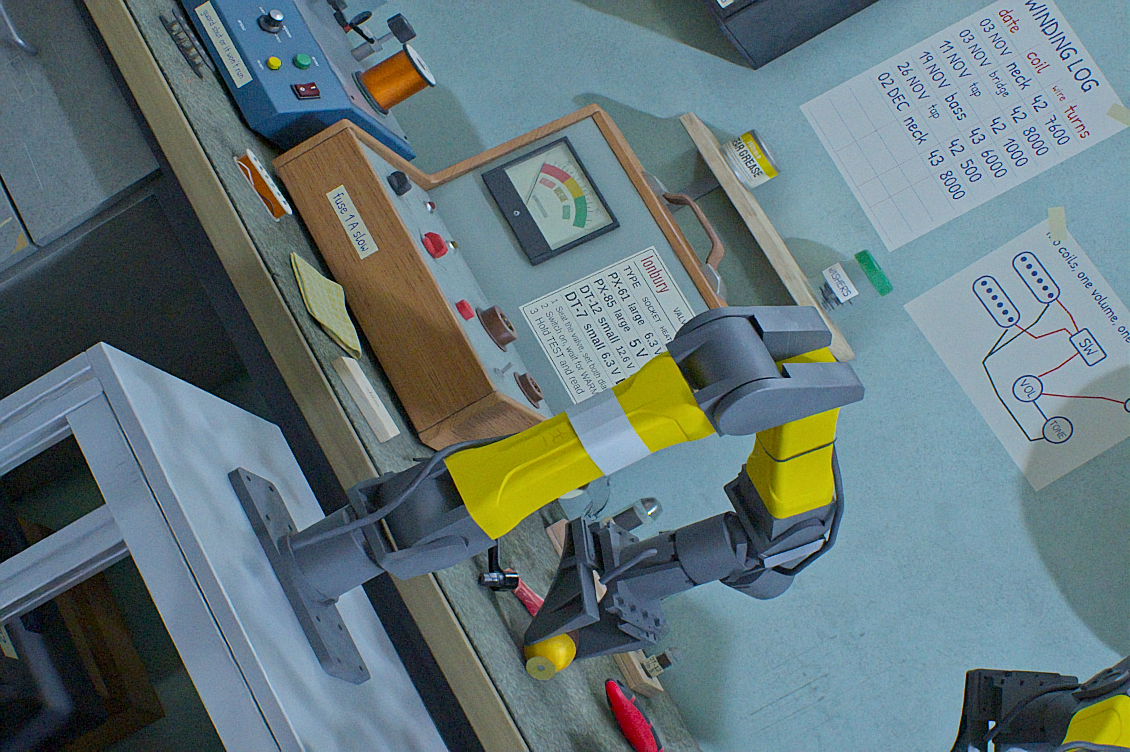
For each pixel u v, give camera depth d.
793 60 2.849
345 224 2.474
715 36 2.886
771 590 2.274
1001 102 2.761
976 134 2.761
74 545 2.234
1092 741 2.025
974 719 2.267
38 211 2.436
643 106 2.892
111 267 2.523
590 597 2.226
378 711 2.006
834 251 2.781
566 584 2.257
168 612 1.873
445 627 2.163
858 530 2.698
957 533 2.664
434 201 2.684
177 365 2.800
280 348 2.274
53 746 2.530
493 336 2.530
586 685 2.414
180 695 2.895
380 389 2.397
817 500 2.155
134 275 2.560
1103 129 2.718
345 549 1.979
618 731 2.416
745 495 2.215
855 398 2.010
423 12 3.009
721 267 2.817
